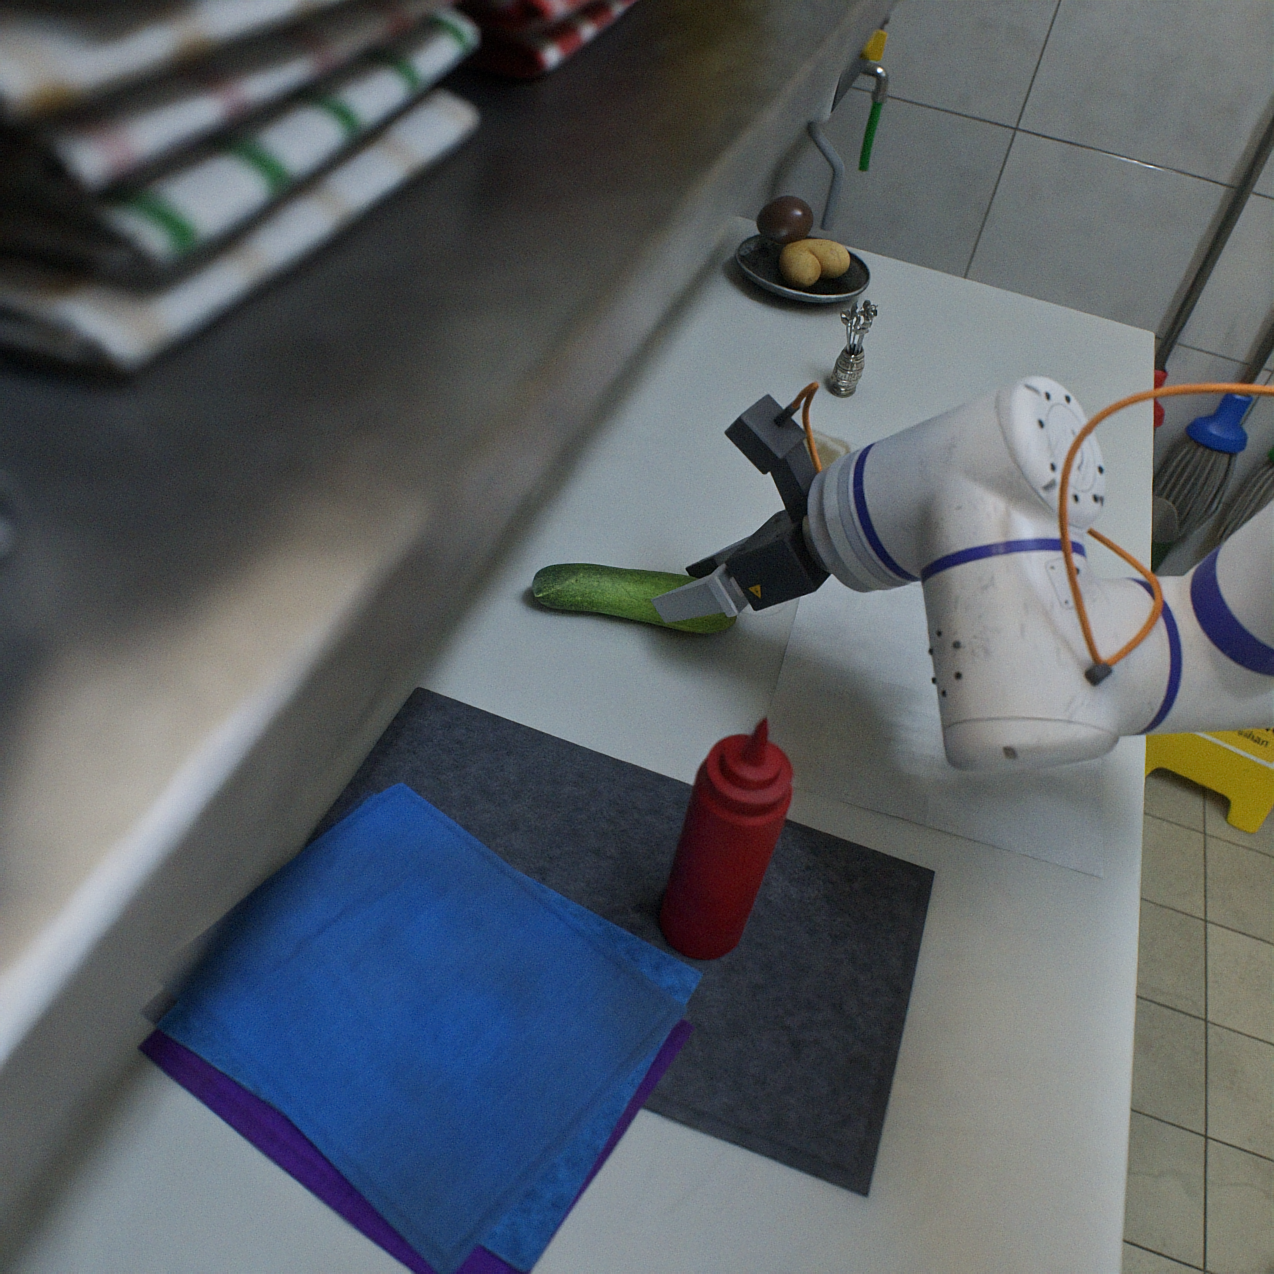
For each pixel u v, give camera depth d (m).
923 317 1.373
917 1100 0.667
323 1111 0.614
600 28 0.384
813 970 0.716
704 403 1.176
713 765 0.609
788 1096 0.655
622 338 0.277
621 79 0.362
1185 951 1.838
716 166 0.321
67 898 0.136
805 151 2.082
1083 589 0.650
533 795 0.789
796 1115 0.647
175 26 0.192
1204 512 2.196
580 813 0.783
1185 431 2.180
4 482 0.188
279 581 0.179
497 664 0.879
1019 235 2.047
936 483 0.678
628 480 1.066
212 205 0.215
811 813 0.811
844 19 0.447
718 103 0.357
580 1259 0.583
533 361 0.234
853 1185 0.622
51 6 0.184
